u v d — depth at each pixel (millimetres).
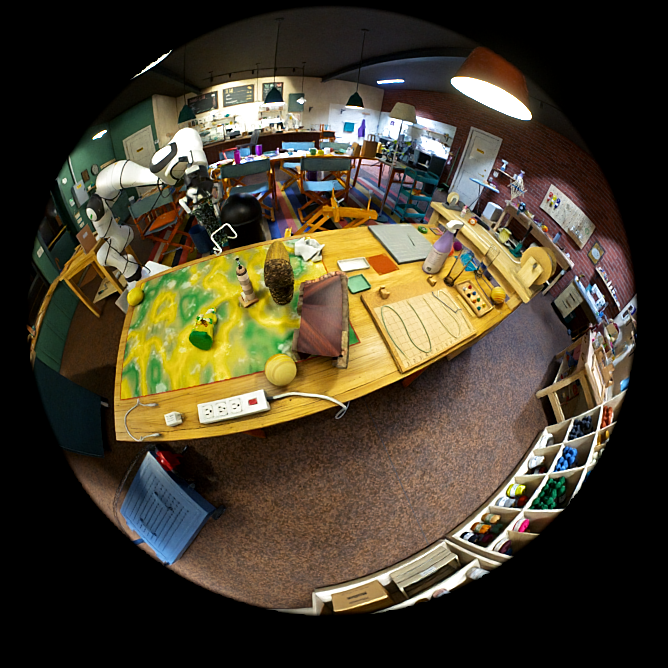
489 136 2175
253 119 3950
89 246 728
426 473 880
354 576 388
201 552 339
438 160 3658
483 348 1455
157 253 1866
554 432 724
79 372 785
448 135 3069
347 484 852
